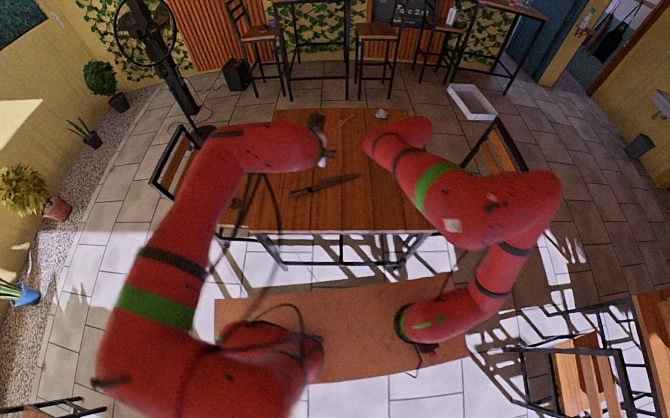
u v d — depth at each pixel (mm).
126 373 202
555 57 2340
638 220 1707
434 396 1242
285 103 2453
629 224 1691
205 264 350
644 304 732
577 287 1468
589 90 2708
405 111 1301
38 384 1163
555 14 2040
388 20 2297
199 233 345
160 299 266
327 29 2457
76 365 1275
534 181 358
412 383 1290
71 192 2075
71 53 1957
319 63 2845
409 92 2512
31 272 1625
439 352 768
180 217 334
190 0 1964
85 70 2016
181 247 312
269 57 2804
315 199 1045
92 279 1608
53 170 2029
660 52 1555
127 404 198
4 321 1375
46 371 1221
